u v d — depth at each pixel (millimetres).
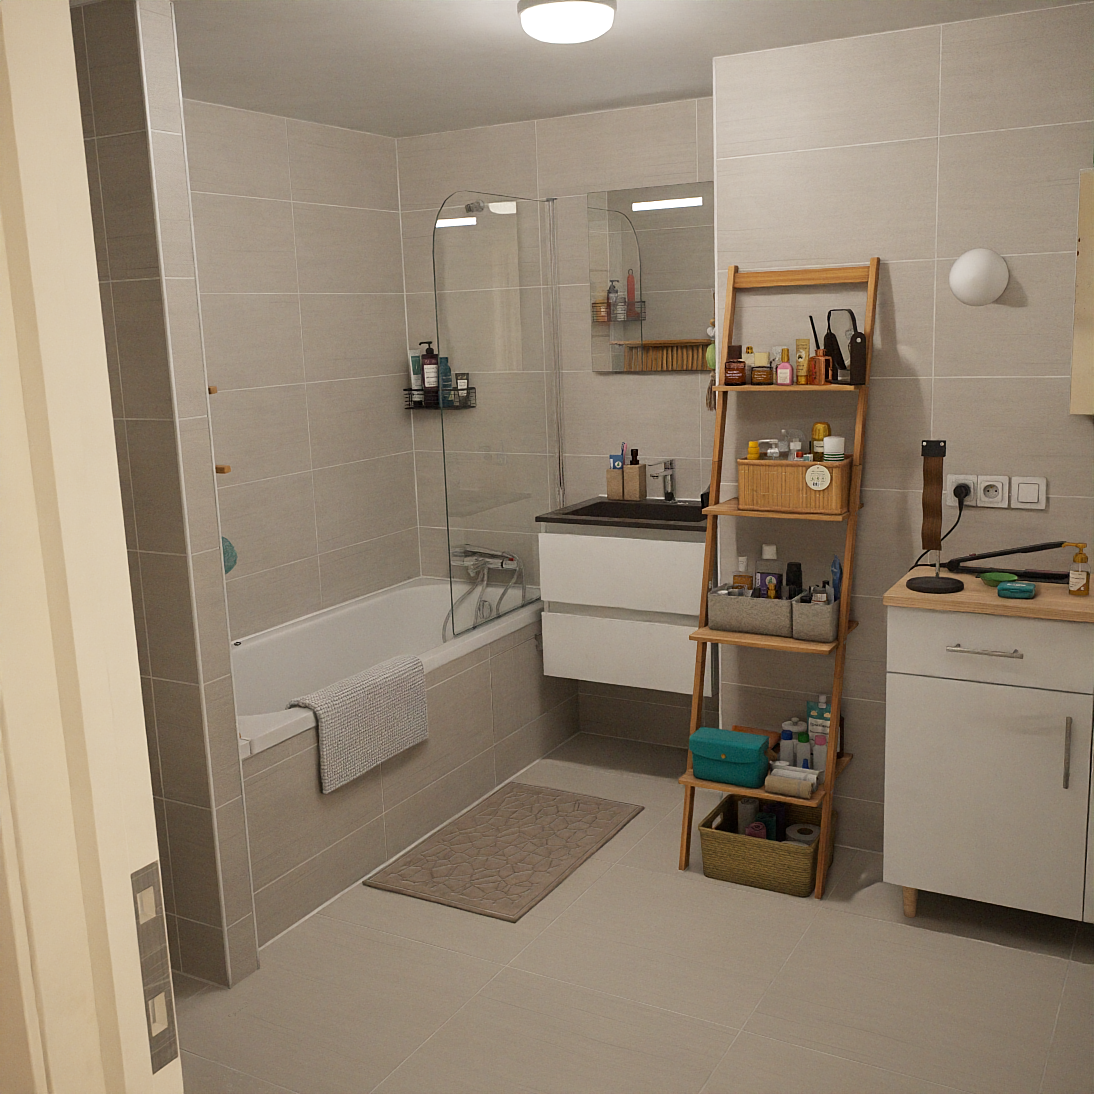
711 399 3402
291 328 3952
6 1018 930
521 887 3226
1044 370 2935
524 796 3842
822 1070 2423
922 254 3026
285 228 3898
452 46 2964
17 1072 936
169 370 2529
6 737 882
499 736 3943
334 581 4226
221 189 3640
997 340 2976
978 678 2765
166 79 2472
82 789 924
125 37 2422
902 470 3150
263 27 2710
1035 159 2860
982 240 2951
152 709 2756
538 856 3409
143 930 988
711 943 2927
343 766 3181
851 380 3003
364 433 4325
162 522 2627
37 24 851
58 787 923
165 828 2811
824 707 3251
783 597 3279
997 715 2759
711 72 3400
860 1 2672
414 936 3012
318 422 4099
